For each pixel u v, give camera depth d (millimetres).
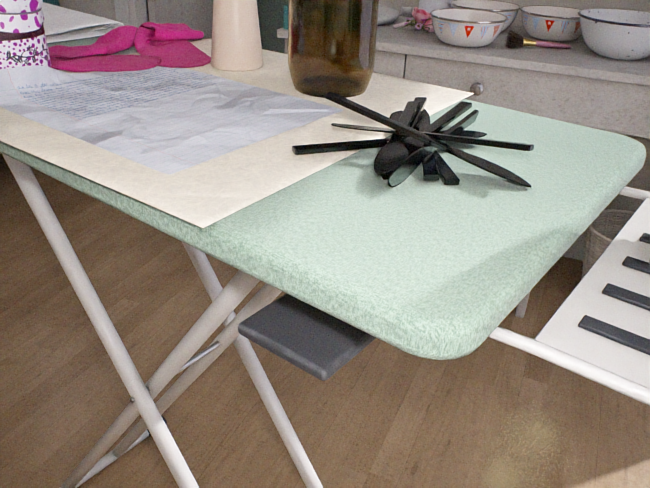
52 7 925
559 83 1482
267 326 426
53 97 594
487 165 452
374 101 621
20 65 593
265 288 765
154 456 1342
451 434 1427
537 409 1507
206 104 592
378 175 425
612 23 1443
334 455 1362
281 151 492
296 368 1607
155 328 1732
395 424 1448
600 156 509
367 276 336
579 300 376
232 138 513
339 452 1369
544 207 420
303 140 516
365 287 326
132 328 1729
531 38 1720
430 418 1469
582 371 318
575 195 439
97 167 451
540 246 373
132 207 426
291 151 493
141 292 1884
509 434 1433
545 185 452
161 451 784
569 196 437
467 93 658
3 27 571
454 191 438
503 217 404
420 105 566
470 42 1558
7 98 577
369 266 345
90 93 610
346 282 331
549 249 375
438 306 313
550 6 1789
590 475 1338
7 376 1544
